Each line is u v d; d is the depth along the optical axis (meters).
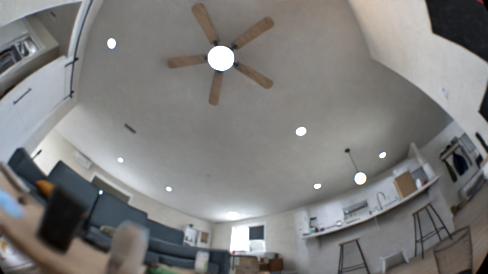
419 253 0.548
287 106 2.141
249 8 1.300
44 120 1.194
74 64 1.390
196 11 1.154
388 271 0.680
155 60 1.740
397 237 0.990
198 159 3.137
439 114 1.669
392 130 2.235
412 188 1.122
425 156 2.299
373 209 2.753
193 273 0.457
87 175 3.679
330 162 2.988
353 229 1.596
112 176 4.531
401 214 1.147
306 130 2.420
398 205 1.205
